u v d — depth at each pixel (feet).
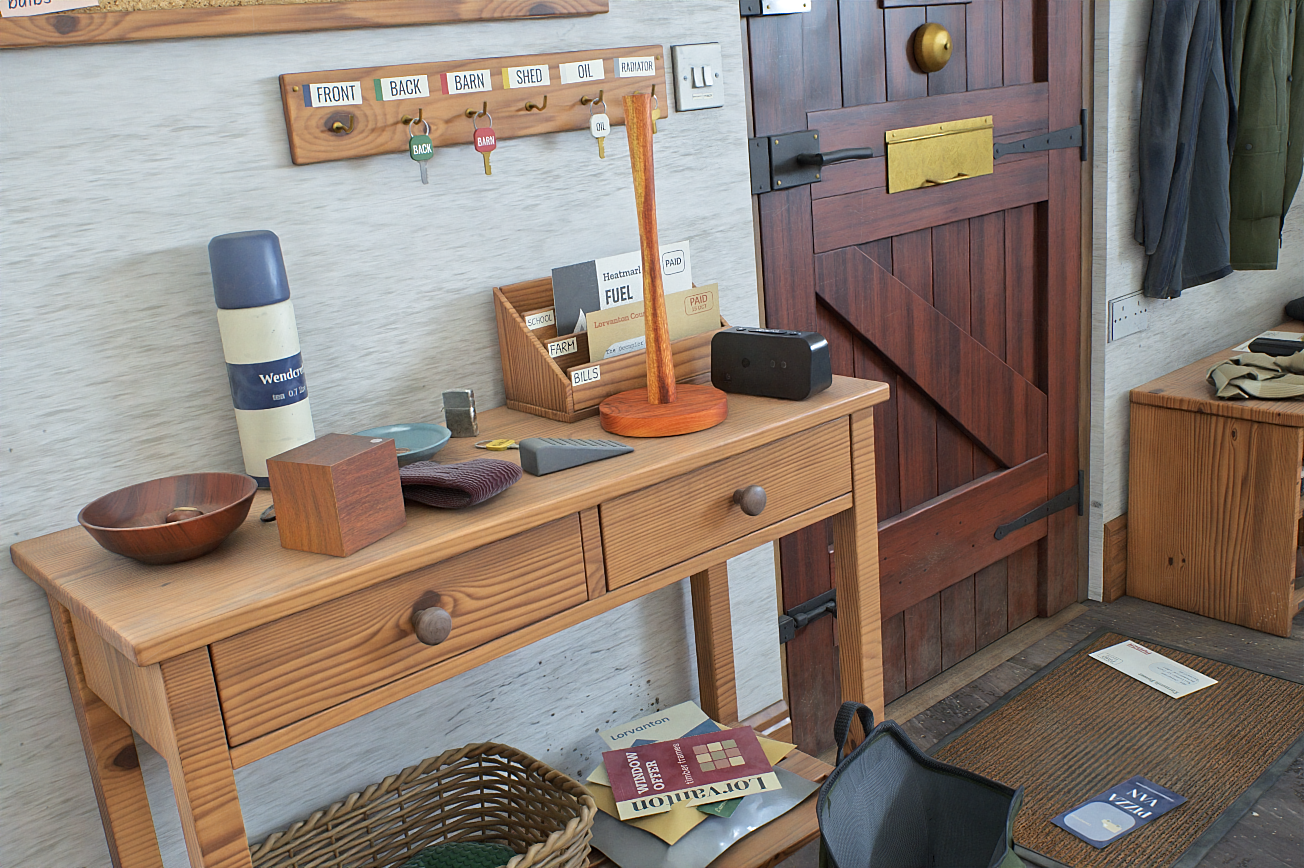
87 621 3.585
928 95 7.180
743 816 5.399
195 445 4.535
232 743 3.561
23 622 4.242
